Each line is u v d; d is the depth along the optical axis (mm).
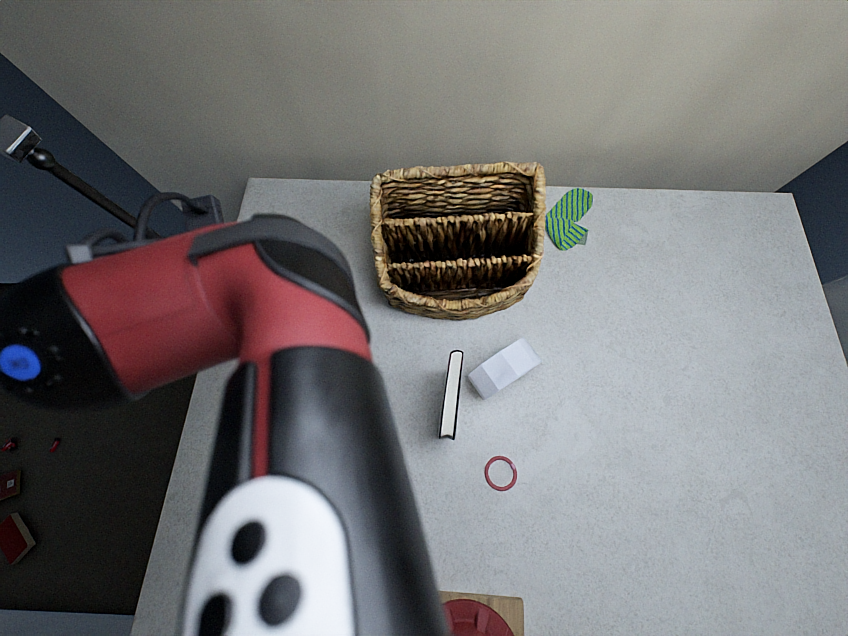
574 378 801
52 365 181
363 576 102
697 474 731
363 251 921
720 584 671
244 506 107
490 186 732
